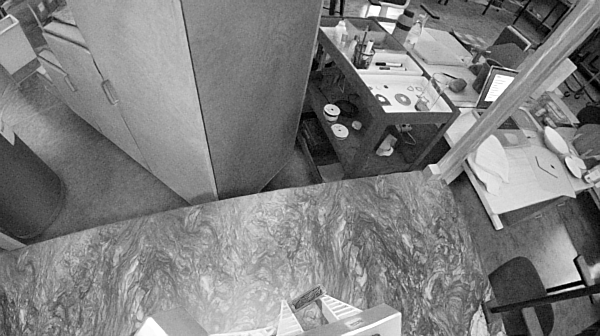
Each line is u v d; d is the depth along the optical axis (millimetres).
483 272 587
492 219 1509
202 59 508
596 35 1803
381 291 576
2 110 2011
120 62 648
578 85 2588
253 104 803
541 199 763
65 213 1552
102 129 1501
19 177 1166
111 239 622
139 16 430
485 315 541
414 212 647
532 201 757
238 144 909
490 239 1483
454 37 1199
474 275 584
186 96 589
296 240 619
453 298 565
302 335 203
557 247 1461
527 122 916
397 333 197
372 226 632
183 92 582
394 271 592
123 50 582
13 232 1389
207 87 587
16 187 1167
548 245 1467
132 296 574
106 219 1531
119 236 624
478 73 1020
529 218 1493
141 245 616
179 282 586
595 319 1235
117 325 551
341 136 1130
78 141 1771
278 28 612
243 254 608
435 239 620
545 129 871
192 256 606
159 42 471
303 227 630
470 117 902
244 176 1141
